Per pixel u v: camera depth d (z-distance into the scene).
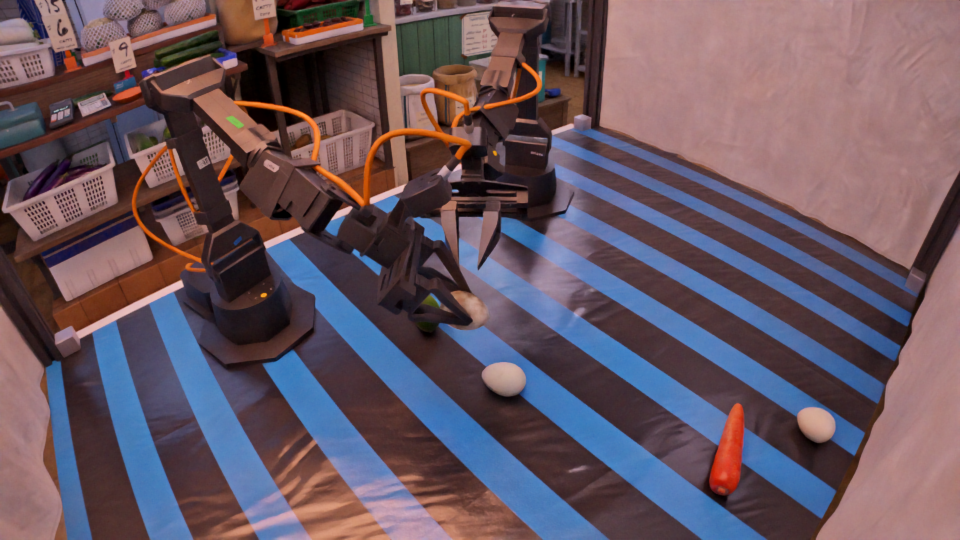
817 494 0.574
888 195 0.948
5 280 0.661
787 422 0.675
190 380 0.760
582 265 0.984
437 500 0.611
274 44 1.992
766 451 0.640
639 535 0.563
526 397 0.739
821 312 0.860
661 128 1.388
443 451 0.669
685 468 0.632
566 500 0.607
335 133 2.824
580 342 0.824
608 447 0.667
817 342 0.800
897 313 0.847
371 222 0.585
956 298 0.535
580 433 0.687
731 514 0.571
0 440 0.502
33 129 1.355
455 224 0.684
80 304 1.853
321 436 0.686
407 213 0.559
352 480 0.632
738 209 1.153
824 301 0.885
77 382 0.742
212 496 0.600
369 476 0.638
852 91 0.920
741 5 1.041
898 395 0.582
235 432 0.685
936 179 0.844
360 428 0.698
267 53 1.952
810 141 1.061
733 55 1.125
